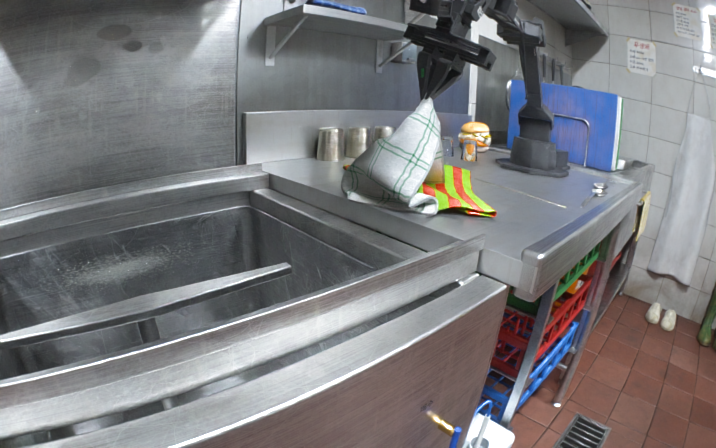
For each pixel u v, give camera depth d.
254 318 0.249
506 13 0.533
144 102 0.613
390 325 0.332
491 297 0.387
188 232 0.699
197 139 0.708
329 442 0.277
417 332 0.322
